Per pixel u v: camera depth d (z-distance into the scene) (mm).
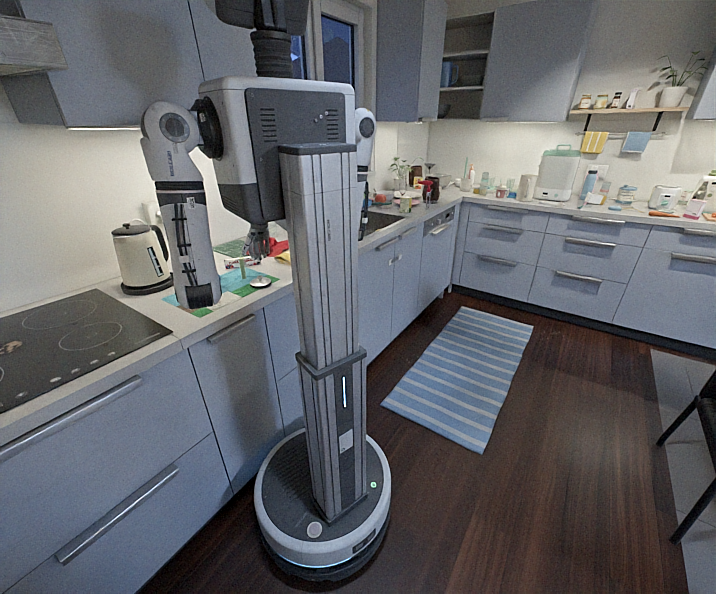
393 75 2335
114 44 906
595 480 1553
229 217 1714
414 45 2189
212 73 1129
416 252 2293
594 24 2407
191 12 1035
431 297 2804
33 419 738
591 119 2607
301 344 874
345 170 672
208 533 1354
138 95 976
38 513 810
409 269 2269
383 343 2233
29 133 1059
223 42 1134
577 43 2235
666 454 1677
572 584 1212
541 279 2687
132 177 1311
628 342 2508
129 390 874
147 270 1200
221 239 1709
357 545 1115
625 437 1763
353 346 887
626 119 2502
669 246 2173
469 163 3218
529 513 1422
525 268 2722
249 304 1161
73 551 871
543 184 2591
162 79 1015
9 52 675
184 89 1071
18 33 679
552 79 2372
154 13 961
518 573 1237
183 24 1025
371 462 1346
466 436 1756
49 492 816
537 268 2670
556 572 1242
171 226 681
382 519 1198
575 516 1413
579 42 2228
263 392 1363
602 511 1433
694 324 2263
